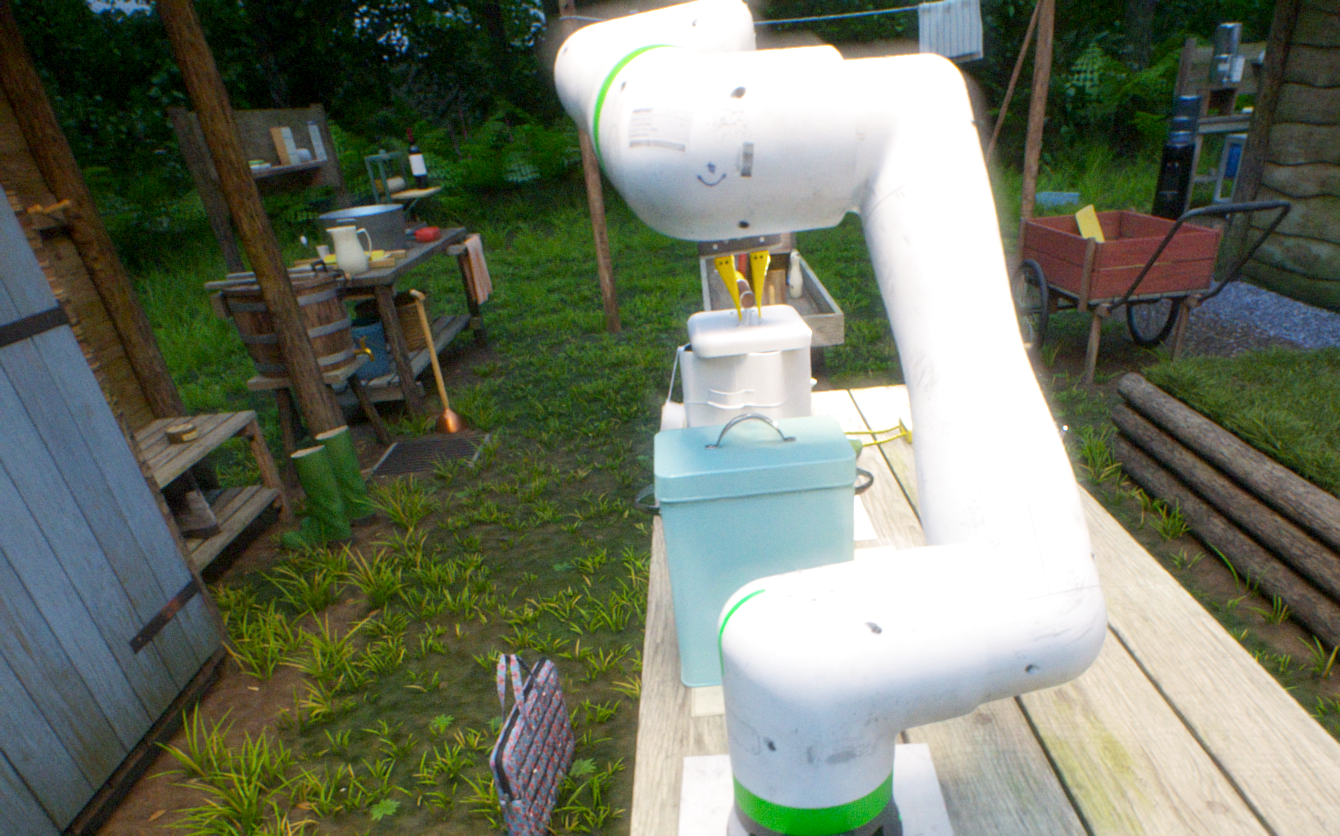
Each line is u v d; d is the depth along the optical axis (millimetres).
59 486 1893
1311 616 2237
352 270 4077
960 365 655
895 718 632
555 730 1956
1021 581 632
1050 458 646
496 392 4846
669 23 936
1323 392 2785
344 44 23413
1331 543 2152
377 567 3077
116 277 3034
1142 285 3951
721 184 639
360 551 3204
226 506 3280
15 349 1805
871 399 1837
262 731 2292
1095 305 4021
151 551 2181
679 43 938
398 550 3172
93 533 1989
